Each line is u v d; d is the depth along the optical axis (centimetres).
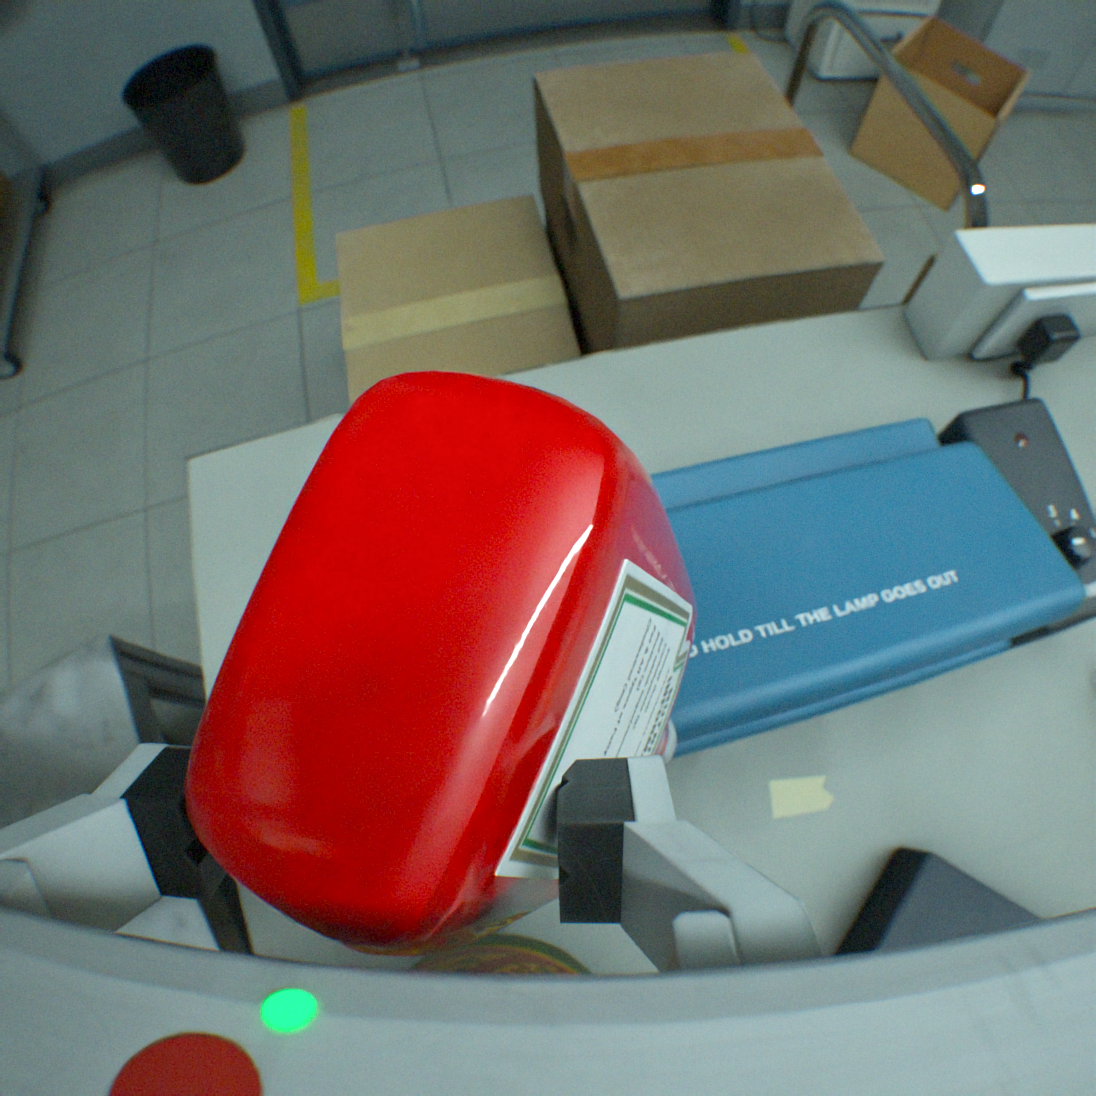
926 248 157.6
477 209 89.4
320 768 7.7
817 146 67.4
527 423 8.3
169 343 150.9
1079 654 42.2
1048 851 38.5
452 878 7.3
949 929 33.3
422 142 168.2
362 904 7.1
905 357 48.9
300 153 168.5
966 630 29.9
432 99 173.9
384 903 7.1
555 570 7.8
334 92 176.5
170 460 141.7
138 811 8.3
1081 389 48.4
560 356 82.3
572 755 9.4
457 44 182.2
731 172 66.0
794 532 34.3
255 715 8.1
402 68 178.8
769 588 32.4
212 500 45.9
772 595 32.1
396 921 7.0
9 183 150.6
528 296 84.8
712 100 69.6
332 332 150.2
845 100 174.9
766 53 180.9
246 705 8.2
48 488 140.5
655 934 7.9
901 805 39.8
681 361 48.6
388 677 7.8
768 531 34.5
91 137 160.5
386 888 7.1
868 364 48.6
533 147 166.7
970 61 146.6
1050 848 38.5
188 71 150.0
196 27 142.0
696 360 48.6
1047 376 48.6
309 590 8.4
